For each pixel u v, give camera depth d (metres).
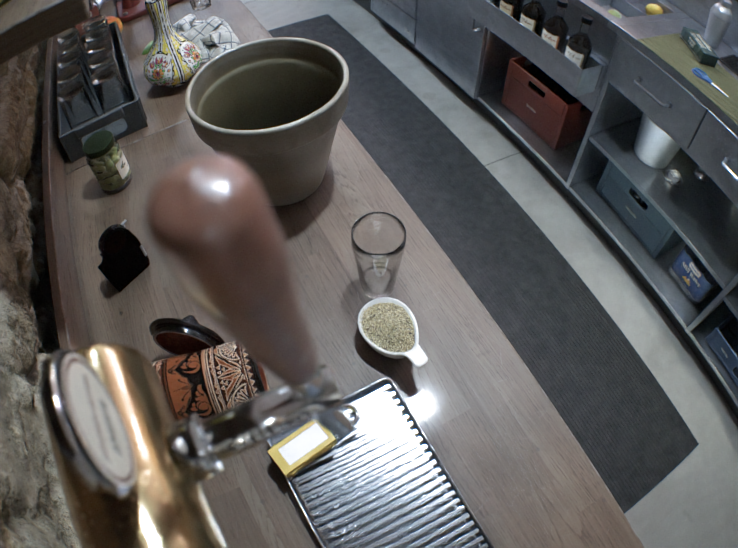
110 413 0.213
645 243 1.739
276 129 0.634
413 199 2.021
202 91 0.737
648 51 1.220
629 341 1.668
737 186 1.125
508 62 2.126
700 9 1.342
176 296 0.748
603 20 1.319
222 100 0.784
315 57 0.769
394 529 0.561
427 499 0.581
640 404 1.530
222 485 0.594
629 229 1.798
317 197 0.849
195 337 0.613
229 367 0.574
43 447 0.496
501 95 2.231
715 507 1.294
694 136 1.218
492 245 1.896
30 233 0.750
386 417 0.620
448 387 0.667
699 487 1.345
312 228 0.814
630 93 1.374
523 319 1.724
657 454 1.427
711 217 1.477
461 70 2.203
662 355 1.630
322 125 0.673
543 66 1.550
